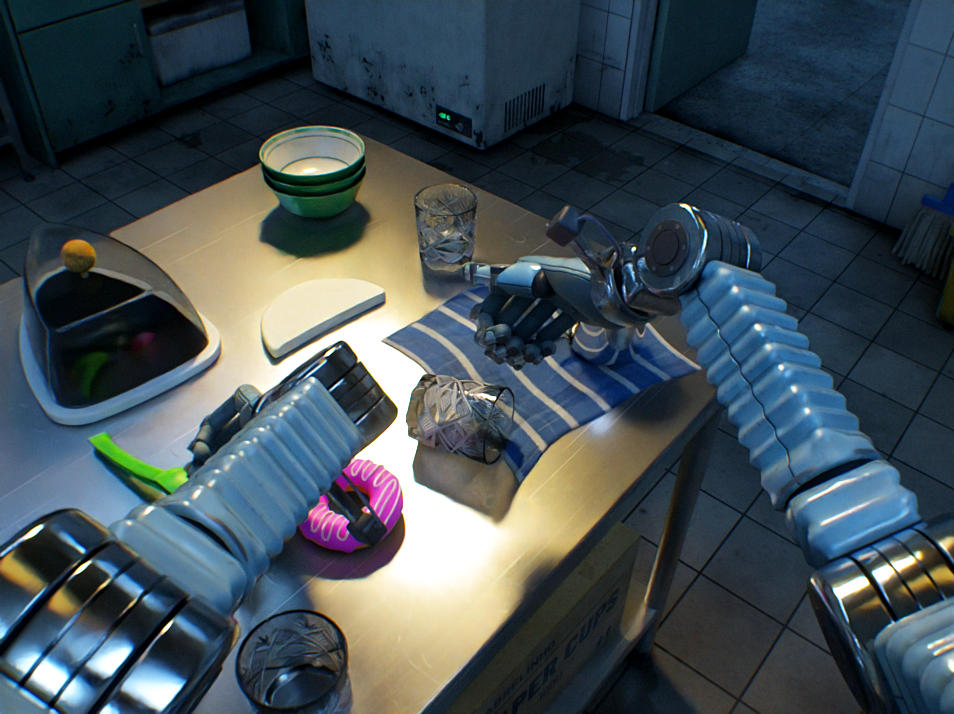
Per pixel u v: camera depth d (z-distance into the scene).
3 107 2.580
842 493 0.460
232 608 0.387
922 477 1.982
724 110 3.420
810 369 0.520
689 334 0.565
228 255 1.112
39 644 0.272
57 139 2.766
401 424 0.901
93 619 0.282
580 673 1.362
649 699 1.542
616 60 3.163
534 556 0.785
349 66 3.160
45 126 2.894
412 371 0.963
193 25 3.123
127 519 0.367
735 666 1.599
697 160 3.085
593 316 0.669
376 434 0.563
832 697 1.559
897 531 0.443
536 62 2.968
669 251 0.578
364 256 1.125
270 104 3.256
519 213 1.223
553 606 1.156
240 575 0.383
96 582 0.291
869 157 2.750
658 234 0.588
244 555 0.405
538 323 0.776
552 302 0.764
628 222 2.743
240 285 1.066
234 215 1.184
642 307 0.624
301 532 0.791
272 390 0.574
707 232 0.561
